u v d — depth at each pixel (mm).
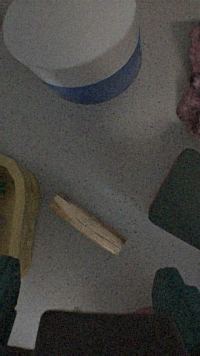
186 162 215
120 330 52
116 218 257
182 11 245
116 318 56
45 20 173
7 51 282
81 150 264
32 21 174
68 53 169
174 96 248
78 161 265
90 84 206
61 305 267
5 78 282
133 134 255
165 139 250
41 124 272
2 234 277
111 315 57
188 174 215
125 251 256
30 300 274
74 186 265
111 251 239
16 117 278
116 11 163
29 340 275
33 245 264
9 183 275
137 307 252
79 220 243
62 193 253
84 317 55
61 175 268
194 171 214
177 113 243
